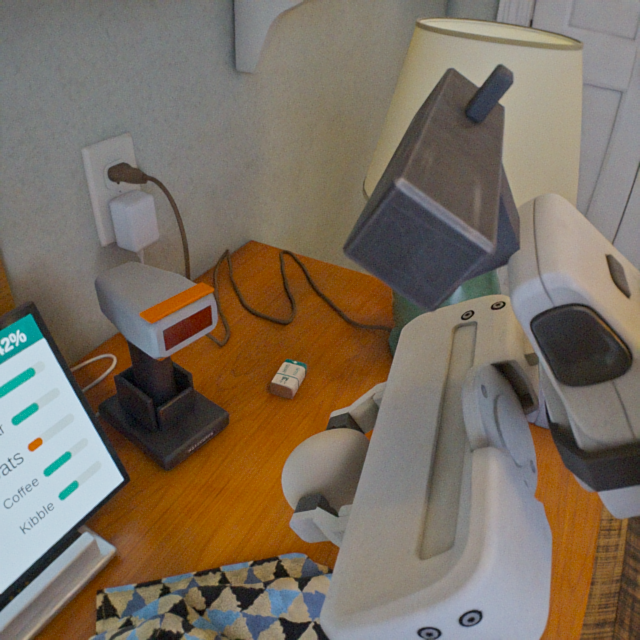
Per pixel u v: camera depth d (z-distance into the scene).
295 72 0.852
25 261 0.511
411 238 0.127
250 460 0.502
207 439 0.508
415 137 0.144
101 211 0.572
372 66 1.119
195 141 0.684
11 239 0.489
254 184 0.840
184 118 0.653
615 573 1.203
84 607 0.379
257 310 0.707
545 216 0.181
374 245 0.131
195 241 0.746
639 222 1.510
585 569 0.422
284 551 0.429
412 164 0.129
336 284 0.771
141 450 0.496
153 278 0.438
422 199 0.121
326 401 0.570
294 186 0.964
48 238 0.527
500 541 0.170
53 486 0.394
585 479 0.183
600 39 1.322
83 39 0.488
